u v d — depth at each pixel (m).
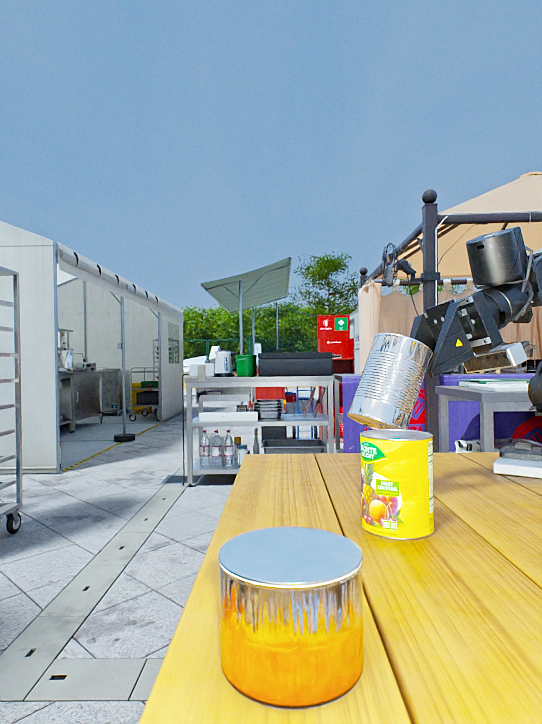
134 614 1.920
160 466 4.713
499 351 0.636
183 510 3.274
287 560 0.277
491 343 0.610
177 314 9.573
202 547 2.605
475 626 0.330
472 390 2.153
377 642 0.312
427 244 3.636
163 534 2.815
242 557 0.282
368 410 0.578
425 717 0.247
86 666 1.596
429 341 0.675
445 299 6.613
